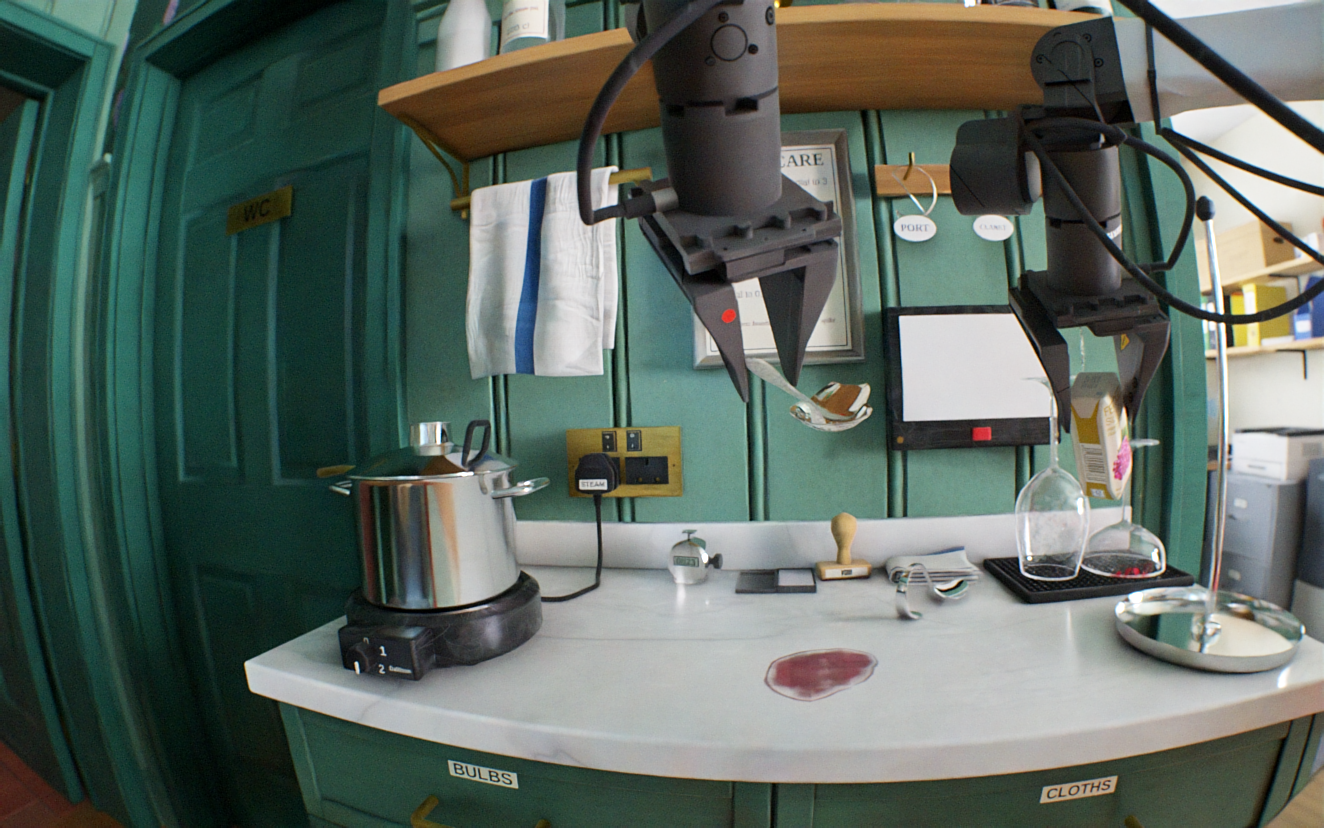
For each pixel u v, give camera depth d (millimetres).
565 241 659
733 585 636
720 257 247
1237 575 1799
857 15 466
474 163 769
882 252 664
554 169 744
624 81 196
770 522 689
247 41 1000
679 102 225
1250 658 264
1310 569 1433
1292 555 1564
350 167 951
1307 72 176
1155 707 268
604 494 706
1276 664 257
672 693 387
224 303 1027
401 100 576
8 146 936
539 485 469
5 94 1231
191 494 1064
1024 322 384
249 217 995
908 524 648
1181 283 556
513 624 451
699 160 241
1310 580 1426
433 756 389
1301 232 1678
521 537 751
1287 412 1897
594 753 335
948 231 642
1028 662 368
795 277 274
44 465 946
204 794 1071
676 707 366
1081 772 288
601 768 334
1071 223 320
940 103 616
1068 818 292
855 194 665
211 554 1057
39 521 968
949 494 655
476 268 696
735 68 209
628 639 491
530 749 344
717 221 257
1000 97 582
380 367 787
